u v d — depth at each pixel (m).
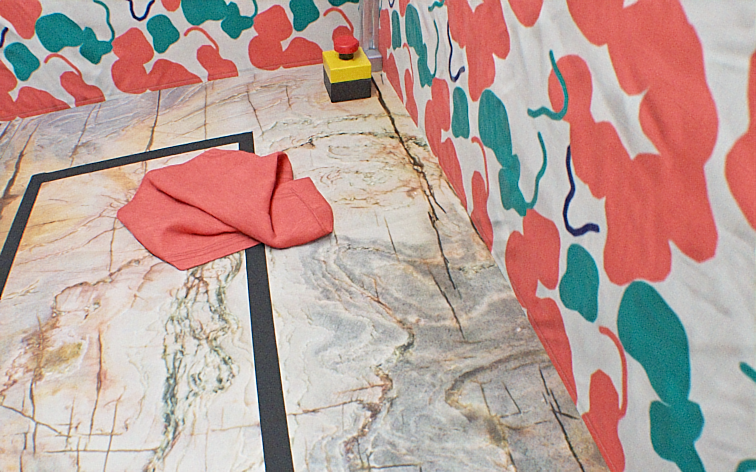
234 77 0.811
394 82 0.767
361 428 0.378
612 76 0.288
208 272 0.495
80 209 0.567
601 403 0.350
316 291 0.478
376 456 0.361
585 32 0.306
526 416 0.383
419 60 0.637
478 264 0.504
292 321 0.452
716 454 0.242
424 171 0.618
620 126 0.289
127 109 0.742
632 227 0.293
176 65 0.770
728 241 0.221
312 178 0.607
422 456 0.361
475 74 0.482
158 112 0.732
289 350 0.430
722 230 0.224
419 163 0.630
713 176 0.225
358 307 0.465
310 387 0.404
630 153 0.285
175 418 0.379
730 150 0.212
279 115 0.717
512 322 0.451
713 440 0.244
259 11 0.756
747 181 0.206
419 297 0.473
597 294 0.340
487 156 0.488
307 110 0.727
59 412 0.377
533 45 0.370
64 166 0.633
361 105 0.737
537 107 0.382
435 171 0.618
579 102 0.327
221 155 0.630
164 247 0.503
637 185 0.283
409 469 0.354
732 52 0.202
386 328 0.447
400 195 0.584
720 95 0.213
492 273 0.495
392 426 0.379
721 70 0.210
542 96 0.372
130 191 0.591
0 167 0.635
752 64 0.193
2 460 0.344
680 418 0.268
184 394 0.396
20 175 0.620
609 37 0.284
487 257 0.511
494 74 0.443
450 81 0.548
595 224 0.332
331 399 0.396
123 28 0.705
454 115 0.554
